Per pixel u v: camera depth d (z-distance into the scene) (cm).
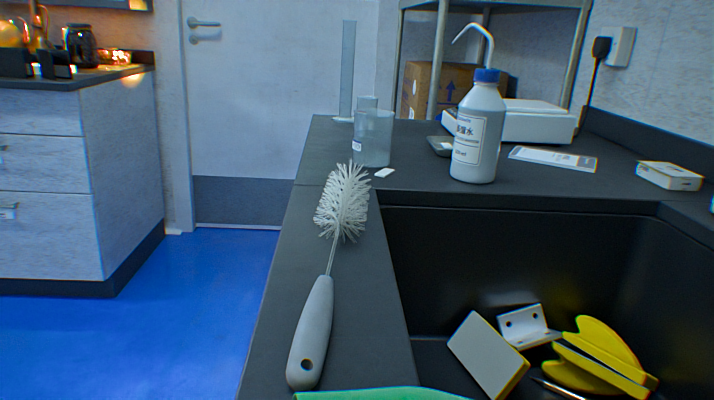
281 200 239.2
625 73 104.3
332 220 48.7
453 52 211.5
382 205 66.8
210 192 236.3
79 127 150.2
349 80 219.3
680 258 63.2
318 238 49.4
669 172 73.6
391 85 215.4
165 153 223.2
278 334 33.9
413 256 69.5
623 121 101.4
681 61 87.5
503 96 165.8
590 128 114.3
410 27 207.1
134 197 192.7
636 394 59.3
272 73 217.0
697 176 72.3
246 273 202.4
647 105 96.5
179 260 209.8
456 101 165.7
